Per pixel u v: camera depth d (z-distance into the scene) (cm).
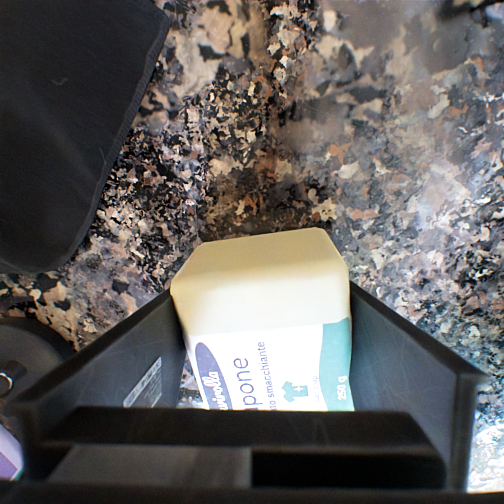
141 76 9.7
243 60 9.4
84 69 9.5
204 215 11.6
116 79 9.7
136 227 12.0
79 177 11.0
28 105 9.7
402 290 12.2
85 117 9.8
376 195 10.8
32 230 12.2
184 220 11.7
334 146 10.2
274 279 7.9
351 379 8.7
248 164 10.7
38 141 10.5
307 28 8.9
